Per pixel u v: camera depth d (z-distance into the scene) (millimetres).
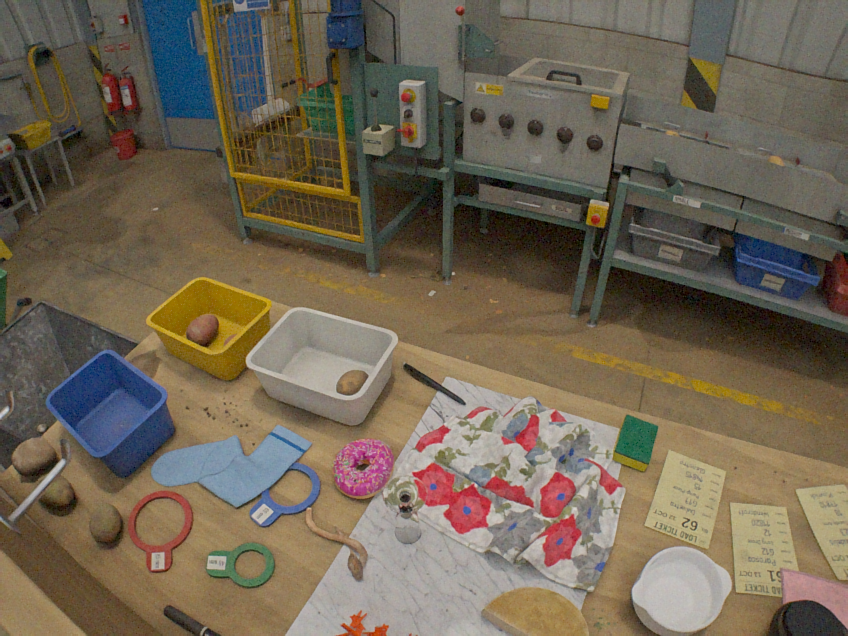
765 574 527
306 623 527
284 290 2571
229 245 2940
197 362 852
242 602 545
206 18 2068
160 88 4032
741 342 2182
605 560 578
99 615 236
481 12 1935
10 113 3525
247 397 822
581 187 1983
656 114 2142
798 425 1756
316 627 524
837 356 2057
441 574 583
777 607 493
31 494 296
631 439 707
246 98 3710
